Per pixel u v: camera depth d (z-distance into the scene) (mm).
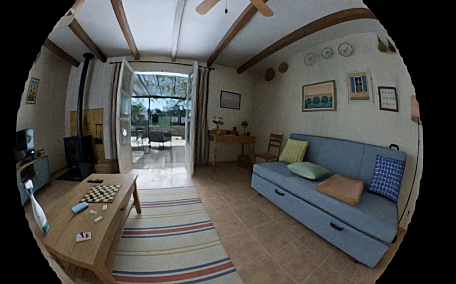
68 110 1566
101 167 1674
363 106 921
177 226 1027
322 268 495
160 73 2336
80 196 539
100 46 1284
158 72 2287
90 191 627
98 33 942
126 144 2073
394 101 456
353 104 1055
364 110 917
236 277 574
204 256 740
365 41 549
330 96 1362
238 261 706
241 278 567
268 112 2717
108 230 405
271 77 2490
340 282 300
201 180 2141
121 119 1780
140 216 1064
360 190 675
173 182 1969
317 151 1505
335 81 1240
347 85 1069
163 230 947
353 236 494
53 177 1126
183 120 9057
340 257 512
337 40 975
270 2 820
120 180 910
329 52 1179
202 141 2715
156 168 2553
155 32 1413
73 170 1672
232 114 3085
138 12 889
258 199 1587
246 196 1670
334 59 1150
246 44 1824
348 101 1107
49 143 1093
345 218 602
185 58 2405
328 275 414
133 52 1724
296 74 1886
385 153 616
